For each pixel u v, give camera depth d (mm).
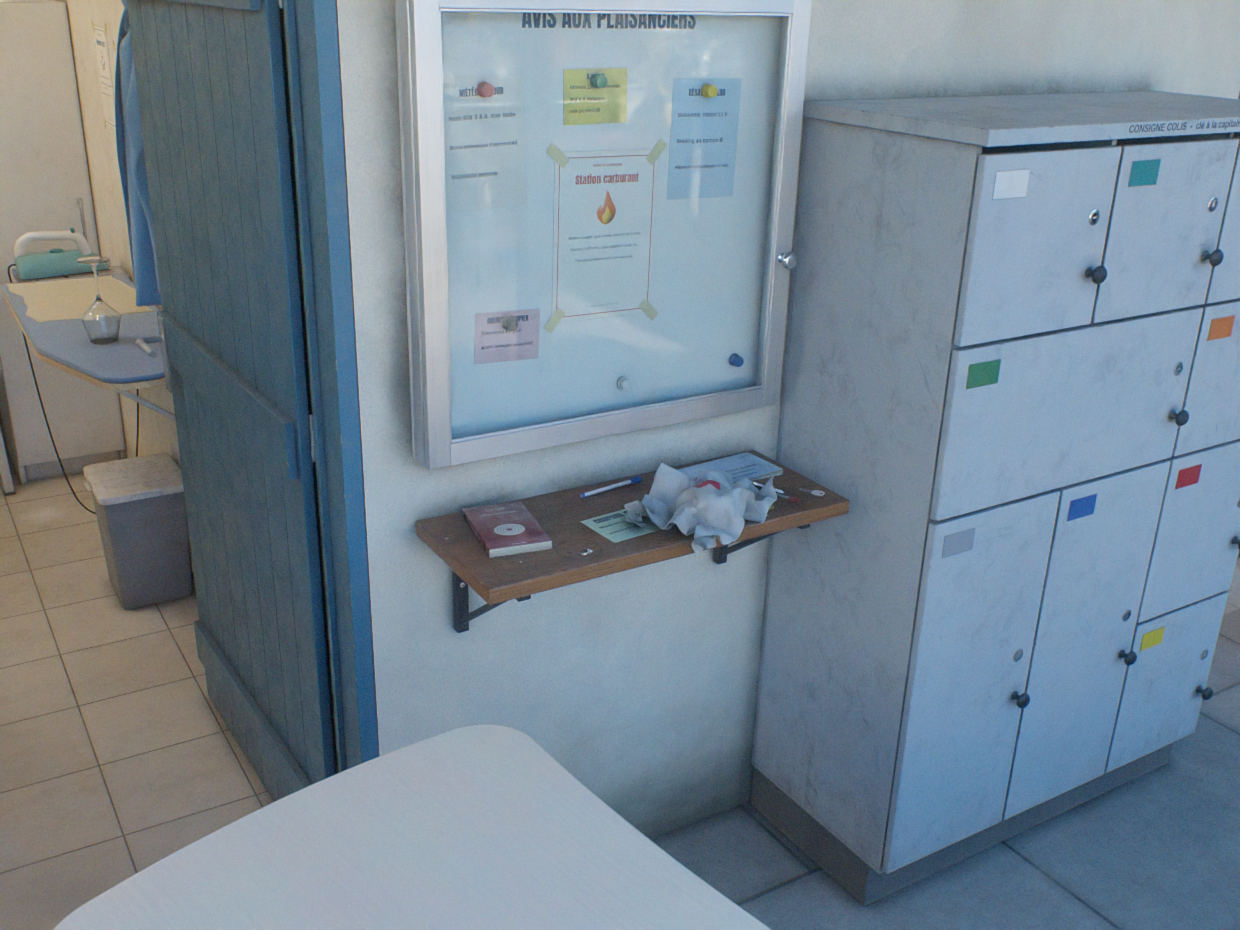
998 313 2098
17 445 4466
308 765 2518
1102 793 2972
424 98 1833
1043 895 2632
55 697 3234
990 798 2613
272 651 2590
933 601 2274
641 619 2525
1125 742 2844
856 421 2333
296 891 1486
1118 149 2120
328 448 2097
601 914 1464
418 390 2029
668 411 2286
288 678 2522
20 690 3260
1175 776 3046
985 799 2603
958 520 2232
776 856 2726
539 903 1479
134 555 3626
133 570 3643
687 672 2650
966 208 2007
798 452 2504
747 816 2854
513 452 2133
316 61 1803
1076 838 2812
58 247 4315
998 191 1995
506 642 2358
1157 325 2355
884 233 2180
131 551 3617
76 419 4546
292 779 2580
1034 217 2064
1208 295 2414
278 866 1527
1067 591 2501
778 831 2807
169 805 2832
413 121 1857
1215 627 2887
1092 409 2335
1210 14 2835
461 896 1486
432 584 2222
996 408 2182
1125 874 2702
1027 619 2458
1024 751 2621
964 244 2025
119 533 3577
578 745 2551
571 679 2479
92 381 2957
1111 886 2664
